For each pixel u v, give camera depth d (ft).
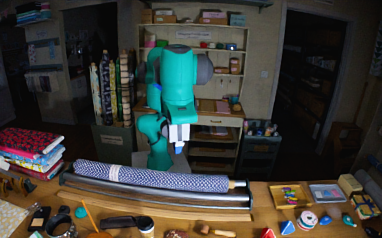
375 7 5.532
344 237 1.963
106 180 3.120
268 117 7.998
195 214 2.558
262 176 7.379
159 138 3.688
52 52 9.031
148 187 2.826
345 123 7.499
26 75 9.093
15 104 14.087
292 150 9.126
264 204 2.726
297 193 2.875
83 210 2.400
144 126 3.466
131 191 2.785
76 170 2.867
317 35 9.040
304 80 10.832
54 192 2.675
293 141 9.965
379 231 1.897
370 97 6.566
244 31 6.451
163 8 6.645
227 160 7.969
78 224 2.210
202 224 2.416
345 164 6.752
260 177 7.327
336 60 7.830
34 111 12.744
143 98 7.467
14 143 2.648
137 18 6.857
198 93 7.588
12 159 2.834
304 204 2.569
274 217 2.474
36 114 12.231
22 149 2.640
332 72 7.742
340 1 5.742
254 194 2.939
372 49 6.265
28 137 2.880
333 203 2.579
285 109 13.590
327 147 7.916
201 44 6.411
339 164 6.853
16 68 17.883
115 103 7.443
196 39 6.757
